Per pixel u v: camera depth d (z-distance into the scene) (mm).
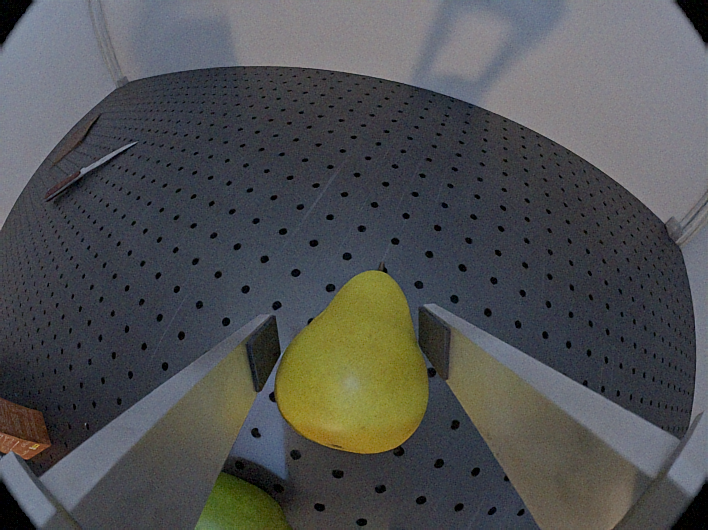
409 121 261
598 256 184
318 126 252
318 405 78
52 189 208
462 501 102
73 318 144
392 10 224
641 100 136
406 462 117
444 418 129
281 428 125
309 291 166
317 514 100
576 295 165
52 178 258
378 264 176
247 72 348
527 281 171
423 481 111
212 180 215
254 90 306
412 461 117
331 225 190
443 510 100
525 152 249
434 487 108
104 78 397
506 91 255
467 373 64
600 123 207
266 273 171
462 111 282
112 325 146
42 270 164
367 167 221
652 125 146
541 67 202
